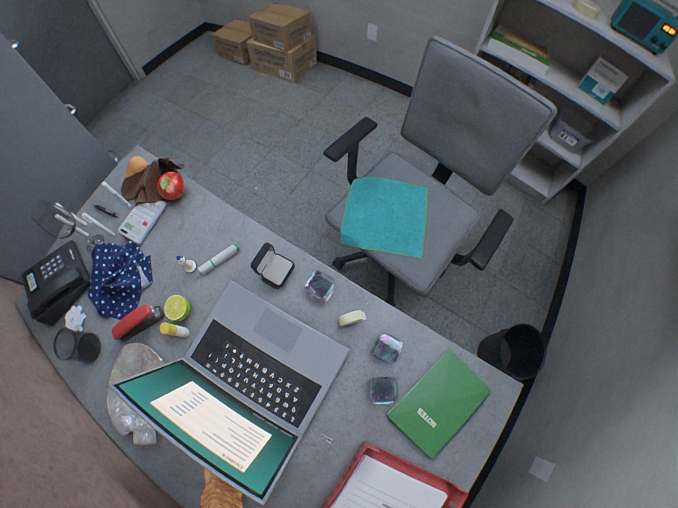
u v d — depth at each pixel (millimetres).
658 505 370
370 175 1135
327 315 678
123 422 553
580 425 766
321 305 686
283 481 542
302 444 574
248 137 1781
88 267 704
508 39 1043
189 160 1719
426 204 1078
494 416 594
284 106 1883
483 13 1164
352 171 1136
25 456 322
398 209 1075
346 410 603
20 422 371
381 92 1947
